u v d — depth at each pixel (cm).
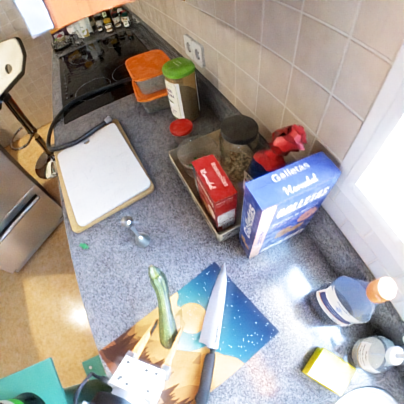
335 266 51.8
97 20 132.4
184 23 71.7
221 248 58.7
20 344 120.9
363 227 40.7
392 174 37.8
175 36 85.2
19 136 221.1
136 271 57.2
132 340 48.9
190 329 49.6
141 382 30.2
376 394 37.4
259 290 52.9
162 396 42.4
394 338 38.1
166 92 78.9
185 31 74.4
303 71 37.9
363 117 30.9
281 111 49.8
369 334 44.7
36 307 133.8
